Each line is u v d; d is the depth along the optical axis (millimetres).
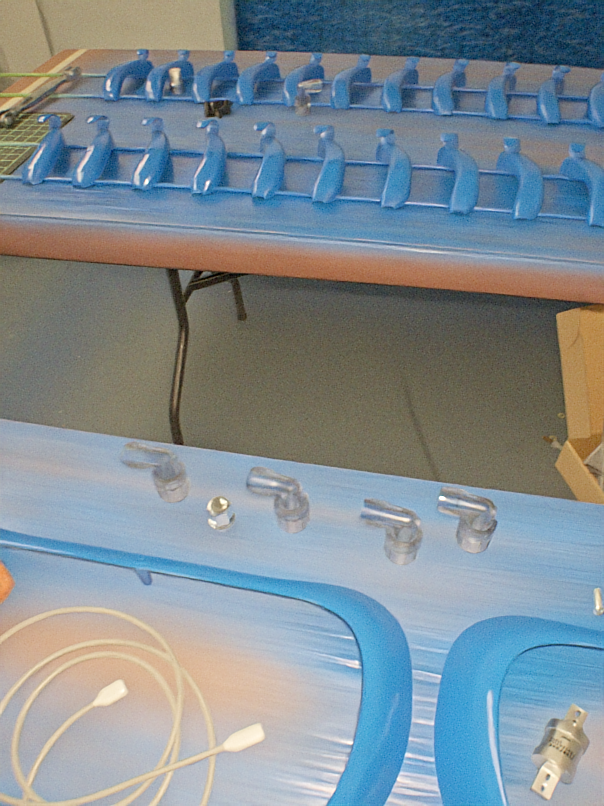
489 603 488
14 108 1182
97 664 462
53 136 1029
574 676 445
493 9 1780
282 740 423
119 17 2231
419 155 1032
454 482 1485
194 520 550
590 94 1119
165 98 1236
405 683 437
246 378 1751
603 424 1430
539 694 438
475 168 906
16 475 589
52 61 1454
